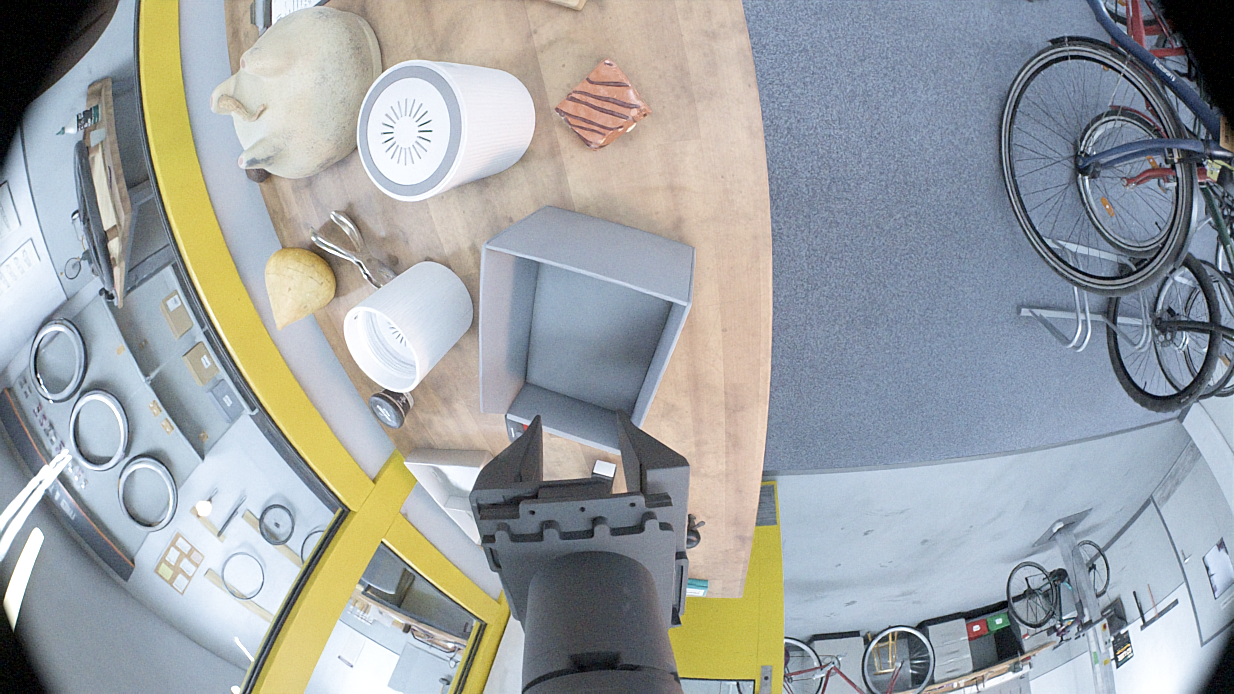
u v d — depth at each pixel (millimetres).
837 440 1468
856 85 676
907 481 1544
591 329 409
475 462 584
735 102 243
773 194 946
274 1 151
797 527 1925
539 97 266
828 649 3043
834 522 1846
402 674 2525
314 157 252
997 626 2360
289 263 348
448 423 581
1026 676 1794
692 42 216
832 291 1085
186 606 1438
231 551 2208
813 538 1978
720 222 314
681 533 174
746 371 408
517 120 251
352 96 228
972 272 886
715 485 544
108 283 410
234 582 2127
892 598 2489
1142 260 391
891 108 682
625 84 229
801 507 1801
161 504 1491
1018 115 501
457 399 537
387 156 210
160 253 948
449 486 716
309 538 3290
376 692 2337
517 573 142
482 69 213
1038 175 581
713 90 240
